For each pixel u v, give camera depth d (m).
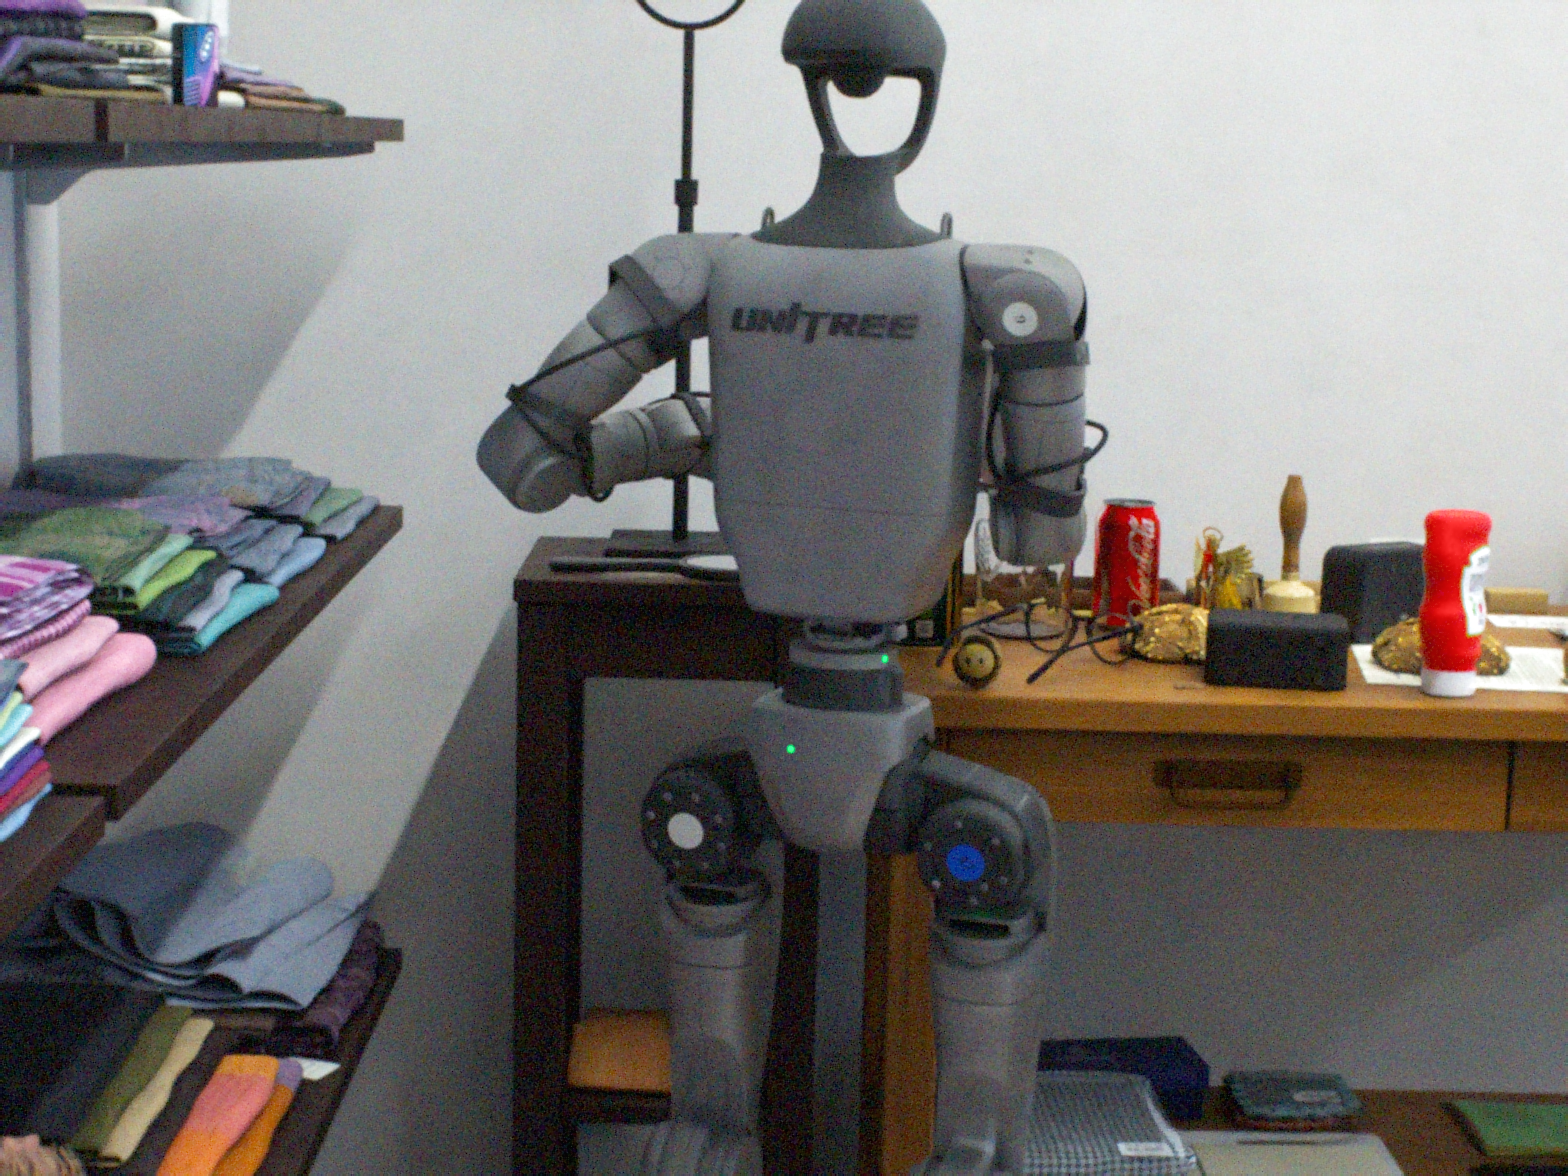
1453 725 2.300
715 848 2.213
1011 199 2.795
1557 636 2.613
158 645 1.923
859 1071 2.939
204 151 2.630
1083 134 2.786
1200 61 2.775
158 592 1.942
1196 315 2.815
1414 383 2.827
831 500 2.106
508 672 2.869
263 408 2.825
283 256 2.801
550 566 2.574
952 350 2.068
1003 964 2.182
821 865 2.903
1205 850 2.903
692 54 2.646
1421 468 2.840
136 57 1.952
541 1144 2.613
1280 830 2.900
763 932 2.276
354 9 2.763
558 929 2.580
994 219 2.798
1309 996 2.928
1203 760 2.333
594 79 2.775
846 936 2.915
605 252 2.802
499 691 2.872
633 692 2.873
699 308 2.141
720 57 2.772
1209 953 2.920
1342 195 2.796
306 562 2.305
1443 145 2.789
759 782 2.176
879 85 2.106
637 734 2.880
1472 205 2.799
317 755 2.882
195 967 2.487
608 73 2.774
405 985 2.922
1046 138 2.786
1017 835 2.130
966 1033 2.196
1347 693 2.344
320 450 2.832
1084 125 2.784
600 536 2.847
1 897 1.318
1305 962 2.922
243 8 2.762
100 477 2.491
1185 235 2.802
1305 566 2.856
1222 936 2.917
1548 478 2.843
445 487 2.839
